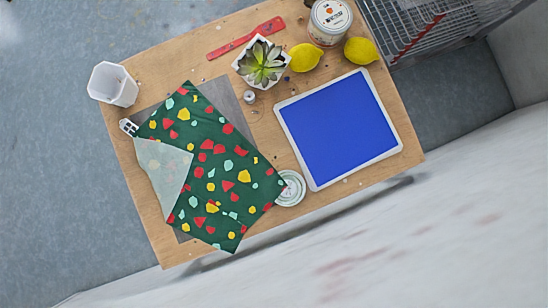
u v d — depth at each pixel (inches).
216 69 44.26
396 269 20.19
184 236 43.42
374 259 23.77
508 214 19.44
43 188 73.54
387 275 19.93
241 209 43.51
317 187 43.45
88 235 73.14
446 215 25.72
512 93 73.48
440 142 73.91
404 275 18.78
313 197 43.64
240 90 44.16
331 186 43.69
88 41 74.87
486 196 25.16
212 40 44.42
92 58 74.70
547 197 18.39
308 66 42.10
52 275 72.75
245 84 44.19
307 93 43.90
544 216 16.28
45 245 73.03
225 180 43.64
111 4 75.21
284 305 22.24
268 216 43.55
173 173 43.63
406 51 61.89
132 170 43.78
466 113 74.17
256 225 43.51
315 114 43.79
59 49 74.82
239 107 44.04
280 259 35.76
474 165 38.28
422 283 16.71
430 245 21.34
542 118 45.37
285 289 25.49
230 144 43.81
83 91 74.40
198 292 34.92
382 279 19.69
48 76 74.57
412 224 27.78
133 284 57.17
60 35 74.96
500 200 22.62
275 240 47.99
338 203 57.70
